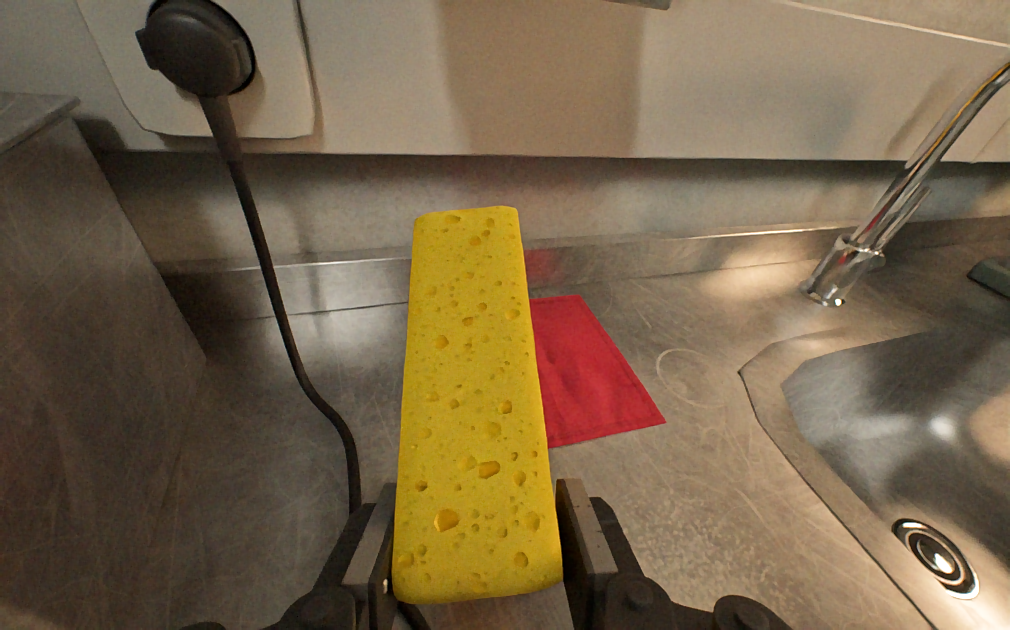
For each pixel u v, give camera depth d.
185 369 0.254
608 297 0.419
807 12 0.285
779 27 0.286
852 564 0.241
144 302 0.219
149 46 0.163
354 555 0.084
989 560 0.409
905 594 0.231
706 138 0.327
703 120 0.315
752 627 0.068
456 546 0.089
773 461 0.290
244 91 0.197
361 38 0.213
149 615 0.182
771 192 0.463
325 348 0.316
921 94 0.375
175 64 0.167
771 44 0.292
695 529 0.245
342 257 0.327
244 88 0.197
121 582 0.176
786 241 0.501
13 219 0.145
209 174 0.271
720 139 0.333
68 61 0.184
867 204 0.540
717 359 0.367
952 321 0.469
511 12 0.227
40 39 0.177
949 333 0.467
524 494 0.094
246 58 0.179
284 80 0.200
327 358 0.309
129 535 0.185
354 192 0.310
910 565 0.243
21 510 0.135
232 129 0.194
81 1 0.162
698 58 0.281
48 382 0.151
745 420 0.316
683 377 0.343
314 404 0.269
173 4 0.165
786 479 0.280
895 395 0.517
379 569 0.081
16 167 0.149
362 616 0.075
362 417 0.274
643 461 0.276
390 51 0.221
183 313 0.307
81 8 0.164
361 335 0.332
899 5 0.359
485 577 0.086
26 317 0.146
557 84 0.261
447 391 0.108
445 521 0.093
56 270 0.162
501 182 0.344
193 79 0.172
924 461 0.494
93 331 0.178
